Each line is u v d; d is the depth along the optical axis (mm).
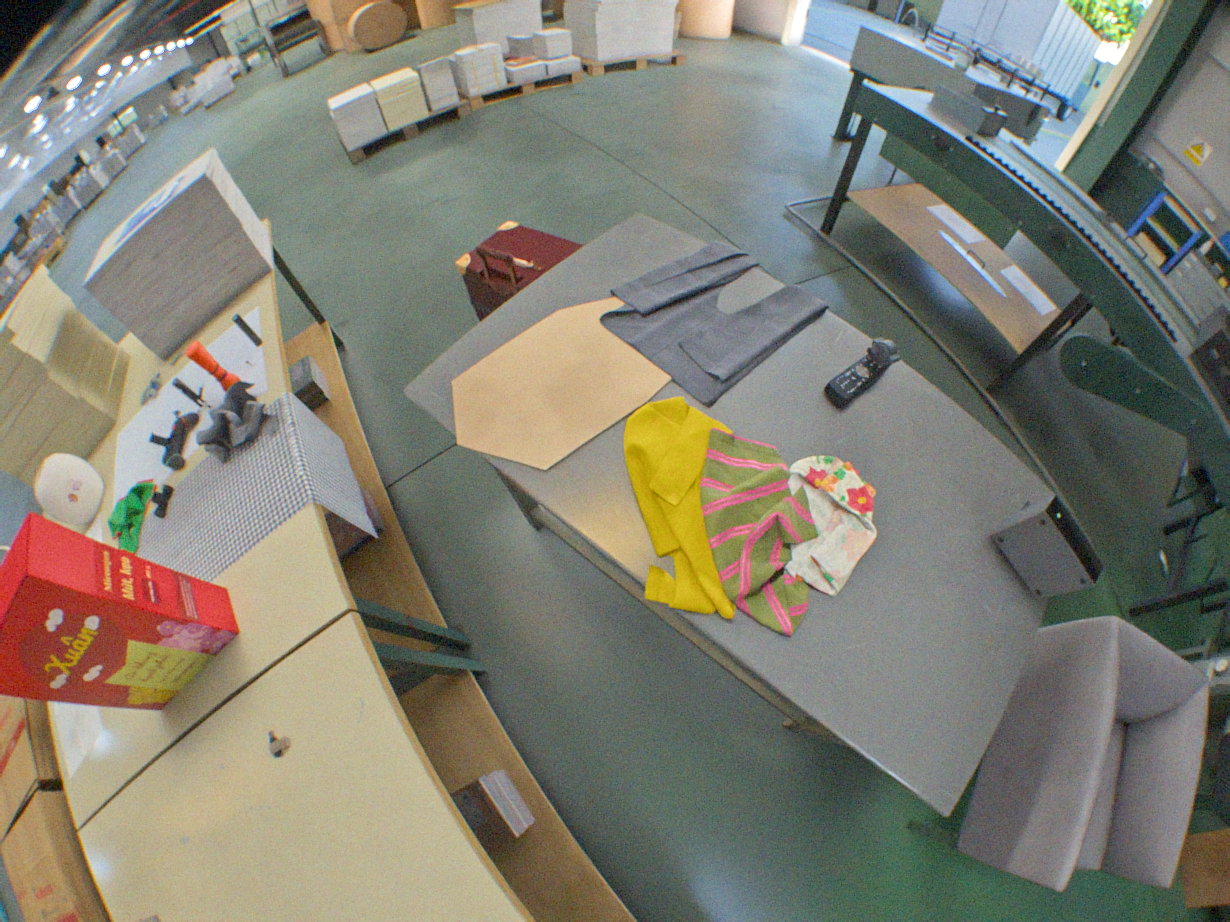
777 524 670
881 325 1875
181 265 701
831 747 1358
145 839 509
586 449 736
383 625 899
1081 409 1840
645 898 1210
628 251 883
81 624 336
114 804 517
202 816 553
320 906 535
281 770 602
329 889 547
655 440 712
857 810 1297
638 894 1213
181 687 619
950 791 592
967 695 637
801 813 1296
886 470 745
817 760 1346
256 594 688
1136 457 1785
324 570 706
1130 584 1551
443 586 1472
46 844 378
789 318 825
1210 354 896
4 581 210
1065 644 900
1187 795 620
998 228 1228
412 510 1546
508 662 1411
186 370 851
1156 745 767
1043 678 941
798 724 1228
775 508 655
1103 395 1195
